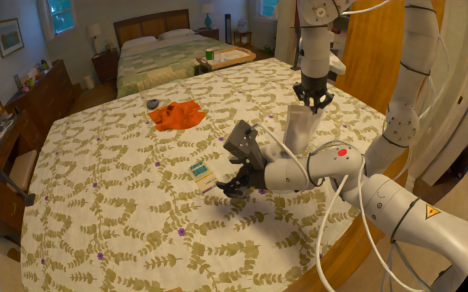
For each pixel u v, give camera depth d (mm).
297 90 478
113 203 424
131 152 620
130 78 1510
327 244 303
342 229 328
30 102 1006
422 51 178
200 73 1699
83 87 2786
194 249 333
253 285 246
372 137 611
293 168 305
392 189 138
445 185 606
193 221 404
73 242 270
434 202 566
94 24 2235
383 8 1158
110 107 907
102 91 2608
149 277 251
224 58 1546
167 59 1924
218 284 253
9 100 866
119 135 704
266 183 334
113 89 2644
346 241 698
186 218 411
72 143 636
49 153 557
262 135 693
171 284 244
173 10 3105
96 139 673
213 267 292
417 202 94
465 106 384
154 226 381
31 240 192
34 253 160
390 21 1146
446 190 557
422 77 211
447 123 566
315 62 347
